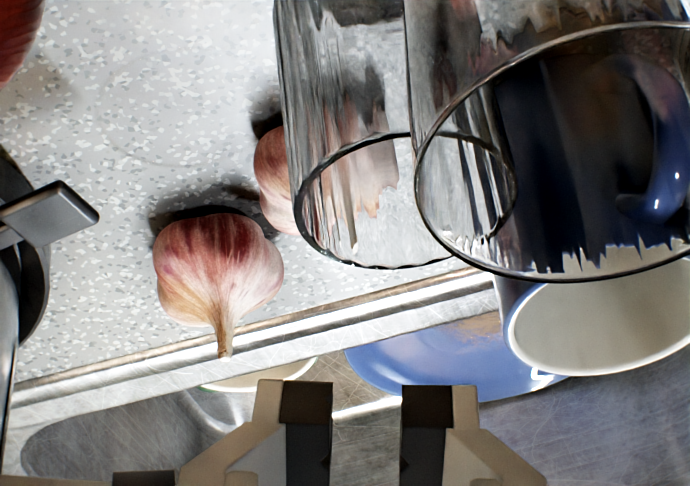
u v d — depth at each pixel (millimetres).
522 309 526
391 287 635
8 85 508
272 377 799
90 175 553
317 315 641
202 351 654
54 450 770
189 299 573
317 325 646
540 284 475
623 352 528
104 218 575
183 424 973
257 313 641
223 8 490
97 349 651
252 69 516
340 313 641
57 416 690
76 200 502
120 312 629
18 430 698
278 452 266
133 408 893
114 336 644
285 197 528
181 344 652
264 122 540
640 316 533
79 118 526
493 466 252
